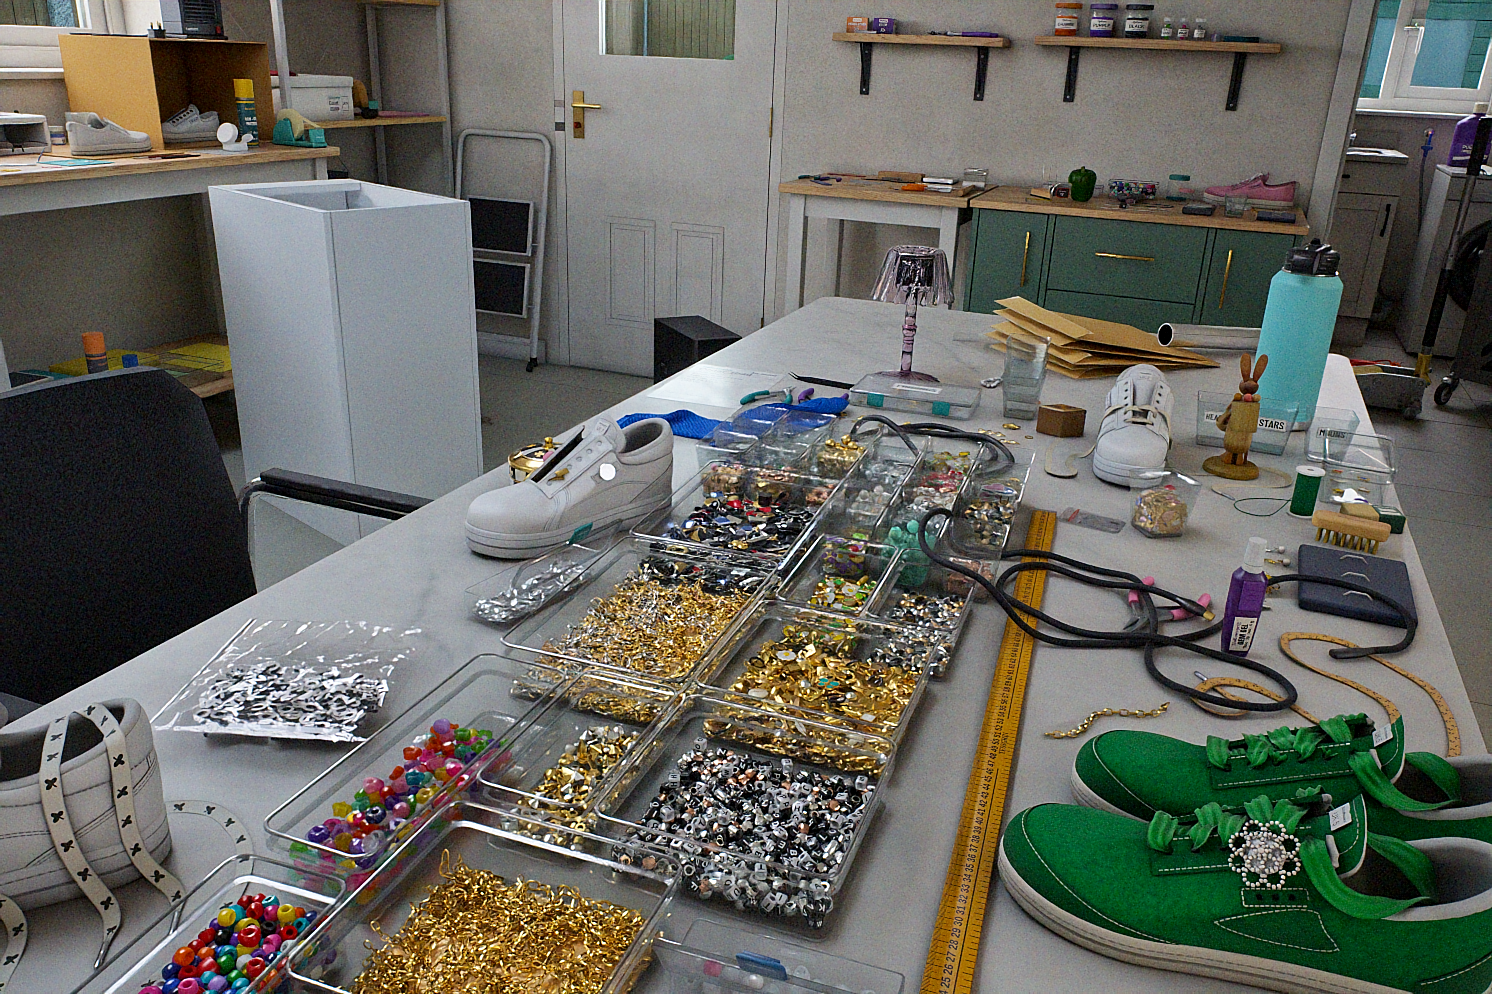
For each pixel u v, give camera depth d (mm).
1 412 1262
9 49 3427
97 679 890
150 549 1427
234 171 3337
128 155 3128
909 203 3531
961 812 765
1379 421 4458
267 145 3607
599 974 616
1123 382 1468
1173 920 633
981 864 715
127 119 3346
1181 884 641
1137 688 939
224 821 735
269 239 2853
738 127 4148
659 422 1228
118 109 3346
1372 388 4556
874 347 2008
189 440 1448
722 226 4295
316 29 4321
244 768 790
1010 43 3719
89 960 622
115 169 2935
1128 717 897
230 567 1512
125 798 658
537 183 4525
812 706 855
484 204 4563
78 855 652
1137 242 3286
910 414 1638
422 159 4685
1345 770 692
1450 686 963
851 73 3937
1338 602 1079
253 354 3074
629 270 4496
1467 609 2897
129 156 3113
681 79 4169
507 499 1120
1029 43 3698
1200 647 990
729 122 4154
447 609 1022
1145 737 777
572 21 4252
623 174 4375
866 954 649
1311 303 1563
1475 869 626
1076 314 3414
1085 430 1599
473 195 4651
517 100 4440
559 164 4462
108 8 3699
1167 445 1407
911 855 731
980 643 1001
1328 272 1560
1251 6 3438
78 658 1355
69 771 638
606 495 1166
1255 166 3572
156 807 685
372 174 4739
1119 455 1370
